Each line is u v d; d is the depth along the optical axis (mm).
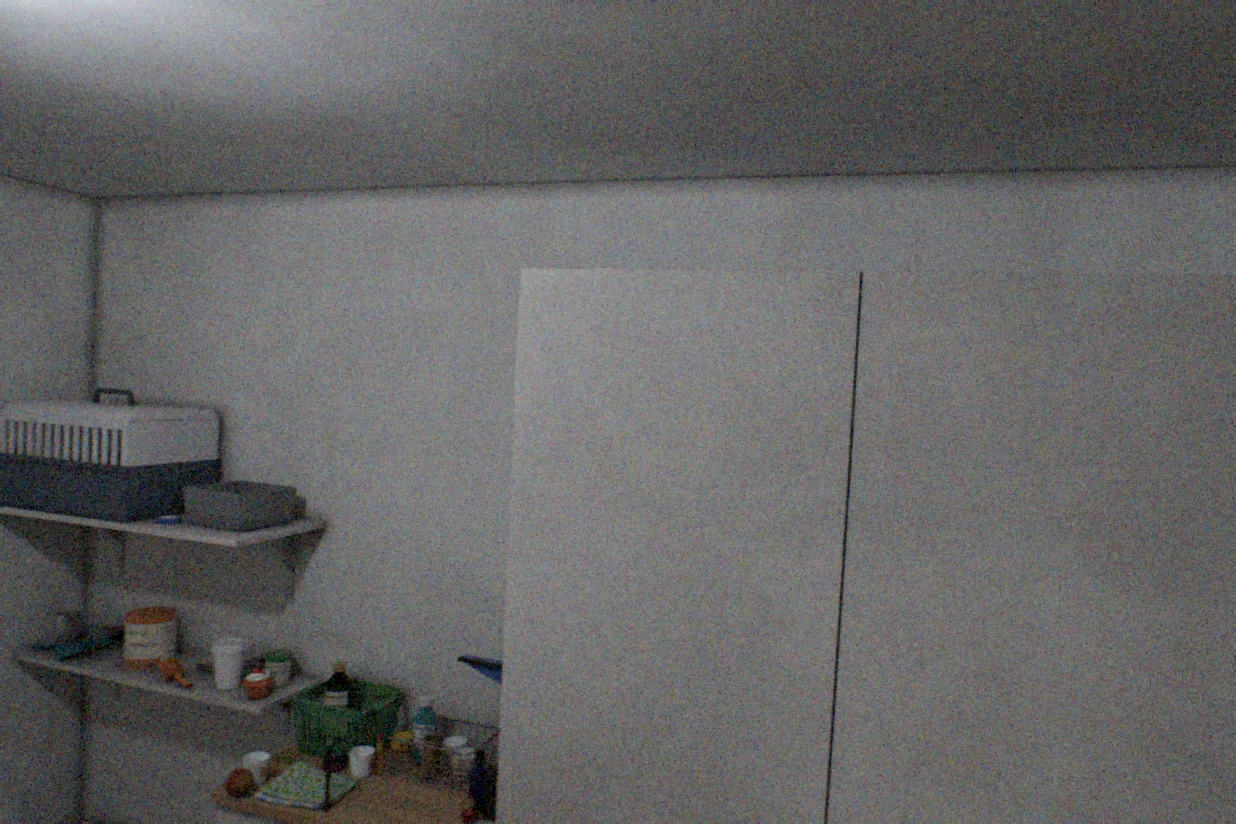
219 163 2108
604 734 1492
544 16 1156
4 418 2340
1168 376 1204
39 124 1826
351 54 1331
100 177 2341
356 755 2115
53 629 2598
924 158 1745
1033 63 1222
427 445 2283
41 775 2588
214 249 2508
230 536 2109
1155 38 1116
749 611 1405
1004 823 1283
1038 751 1266
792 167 1875
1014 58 1208
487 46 1272
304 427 2412
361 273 2342
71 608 2651
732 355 1408
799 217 1957
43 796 2598
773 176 1964
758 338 1394
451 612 2268
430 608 2288
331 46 1301
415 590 2302
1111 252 1750
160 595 2598
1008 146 1628
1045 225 1790
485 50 1288
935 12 1078
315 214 2389
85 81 1523
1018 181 1806
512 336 2196
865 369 1340
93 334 2668
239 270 2479
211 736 2542
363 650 2360
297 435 2420
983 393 1284
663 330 1446
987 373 1282
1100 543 1236
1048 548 1258
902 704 1329
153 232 2584
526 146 1819
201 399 2532
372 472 2341
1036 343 1259
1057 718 1257
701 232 2032
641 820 1472
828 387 1359
